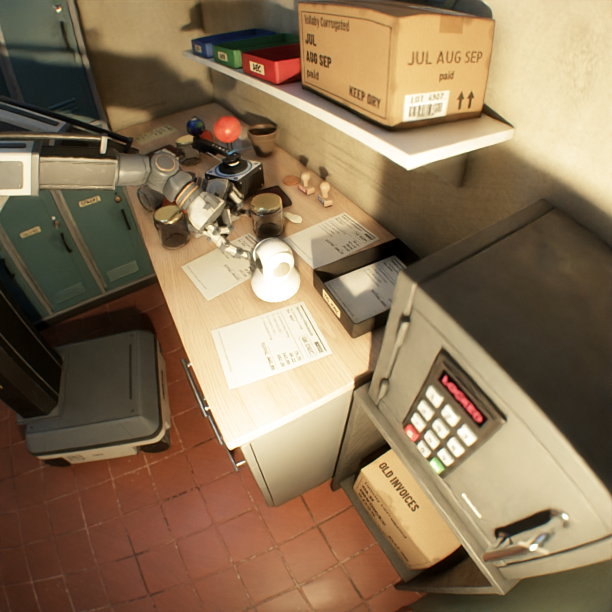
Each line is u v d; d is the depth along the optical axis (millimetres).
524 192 530
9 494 1124
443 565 720
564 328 313
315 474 1021
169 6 1458
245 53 768
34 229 1422
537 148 472
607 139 350
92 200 1484
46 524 1051
